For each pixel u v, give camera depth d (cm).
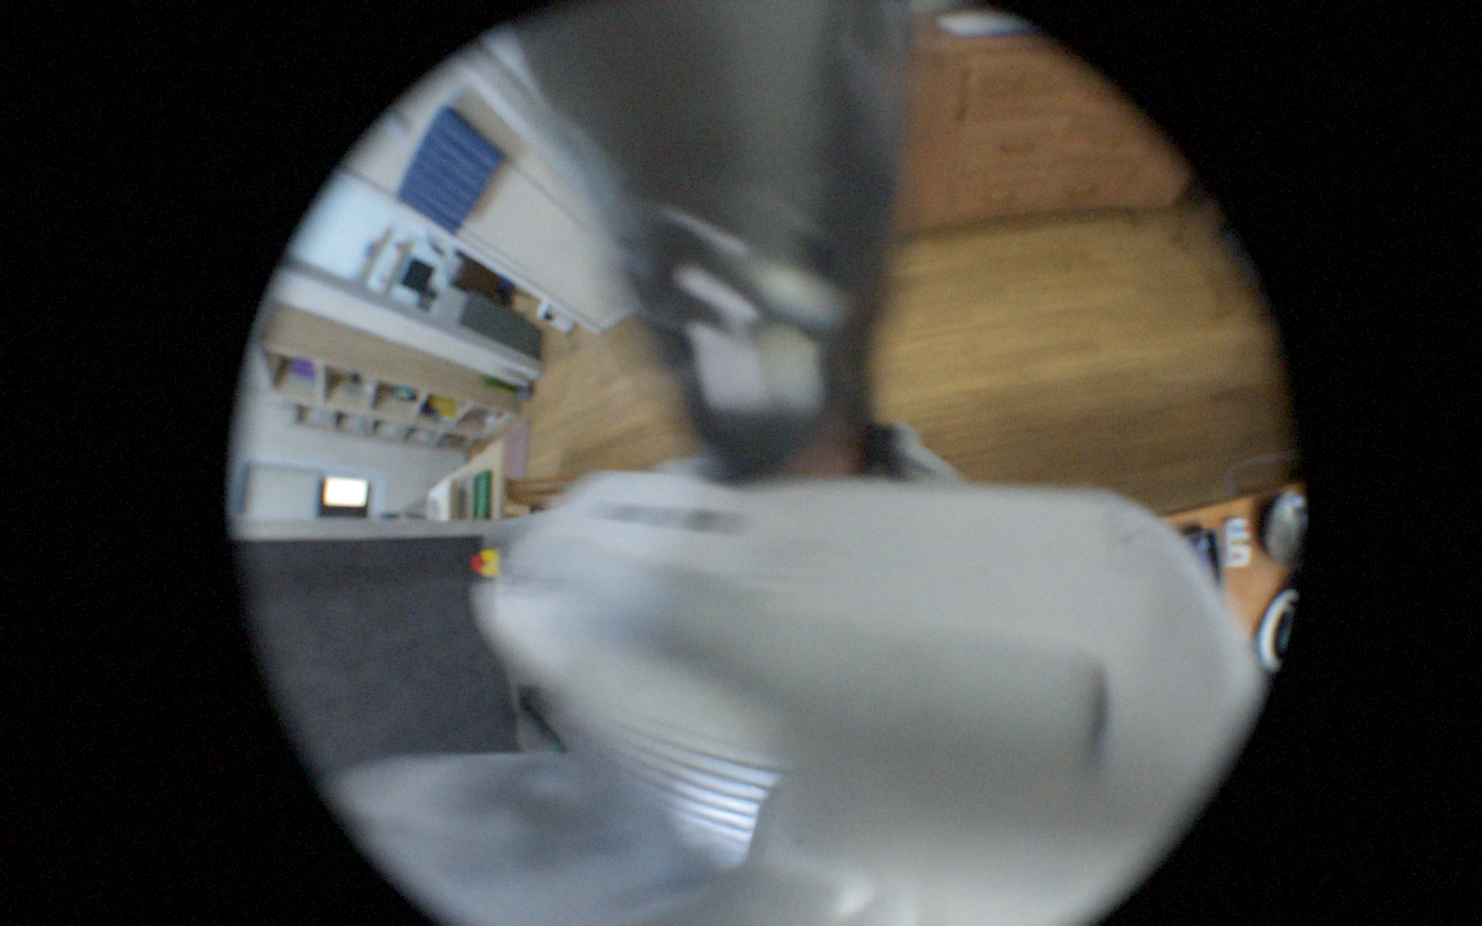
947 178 64.6
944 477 6.9
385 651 34.9
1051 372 81.6
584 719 45.5
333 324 78.2
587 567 7.1
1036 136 43.2
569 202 86.2
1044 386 82.6
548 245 103.1
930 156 58.1
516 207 79.4
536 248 102.3
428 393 168.3
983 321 91.9
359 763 22.5
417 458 215.9
